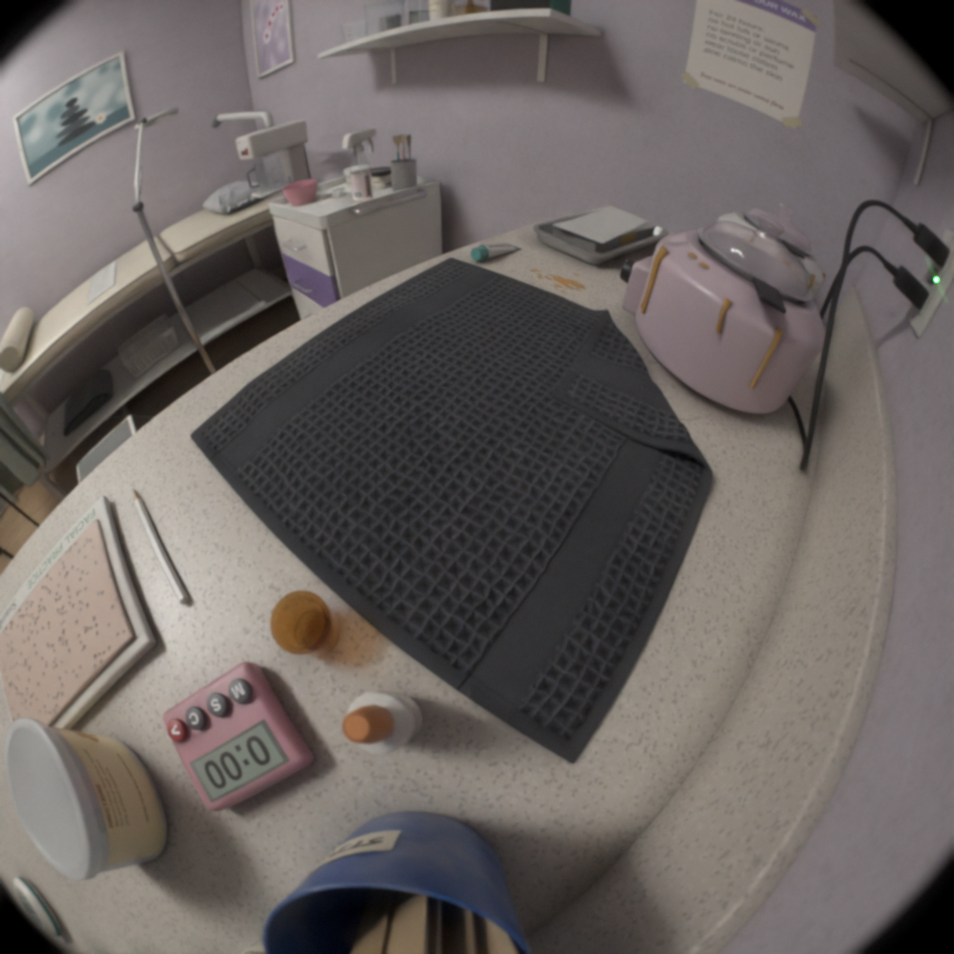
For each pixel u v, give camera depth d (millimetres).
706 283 230
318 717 168
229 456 258
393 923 70
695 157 449
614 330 329
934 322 114
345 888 110
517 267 418
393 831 110
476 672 183
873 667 82
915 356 143
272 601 203
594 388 295
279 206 808
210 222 1173
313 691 176
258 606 201
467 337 326
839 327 354
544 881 117
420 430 266
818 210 339
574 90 491
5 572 182
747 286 214
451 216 991
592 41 371
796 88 198
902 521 115
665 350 294
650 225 490
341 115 929
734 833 78
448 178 891
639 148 512
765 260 260
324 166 1199
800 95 204
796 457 268
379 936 62
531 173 722
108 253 1154
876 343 233
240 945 68
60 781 64
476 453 255
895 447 150
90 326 915
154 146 953
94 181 824
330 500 235
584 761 157
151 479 248
